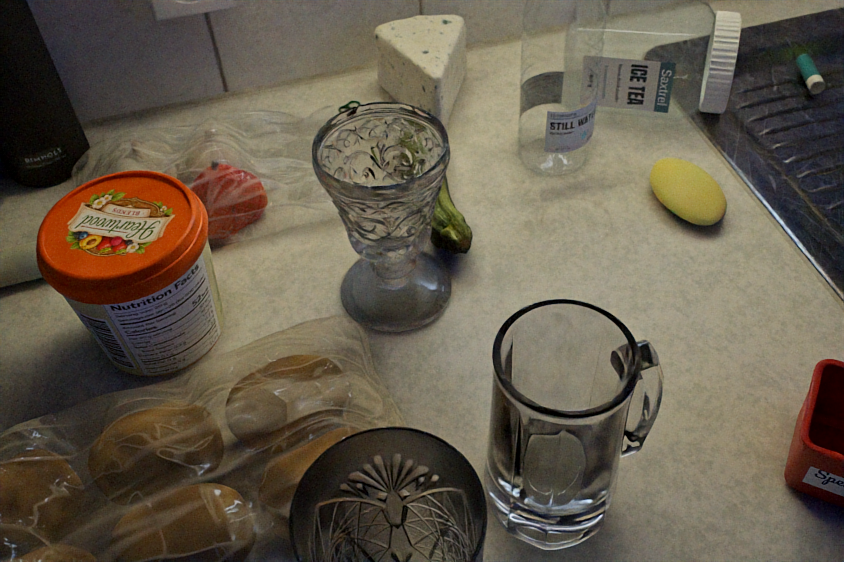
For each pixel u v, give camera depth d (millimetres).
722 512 521
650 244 678
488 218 707
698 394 580
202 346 614
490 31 872
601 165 745
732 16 728
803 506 521
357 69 858
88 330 588
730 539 509
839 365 524
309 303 652
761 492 529
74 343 636
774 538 508
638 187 724
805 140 766
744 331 615
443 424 573
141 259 536
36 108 704
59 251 544
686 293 642
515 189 729
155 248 542
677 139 765
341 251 688
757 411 569
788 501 524
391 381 599
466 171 748
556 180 735
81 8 736
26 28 670
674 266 661
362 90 838
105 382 610
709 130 765
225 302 657
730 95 819
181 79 812
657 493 532
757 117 791
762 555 501
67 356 628
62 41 752
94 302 534
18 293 673
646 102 753
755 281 646
